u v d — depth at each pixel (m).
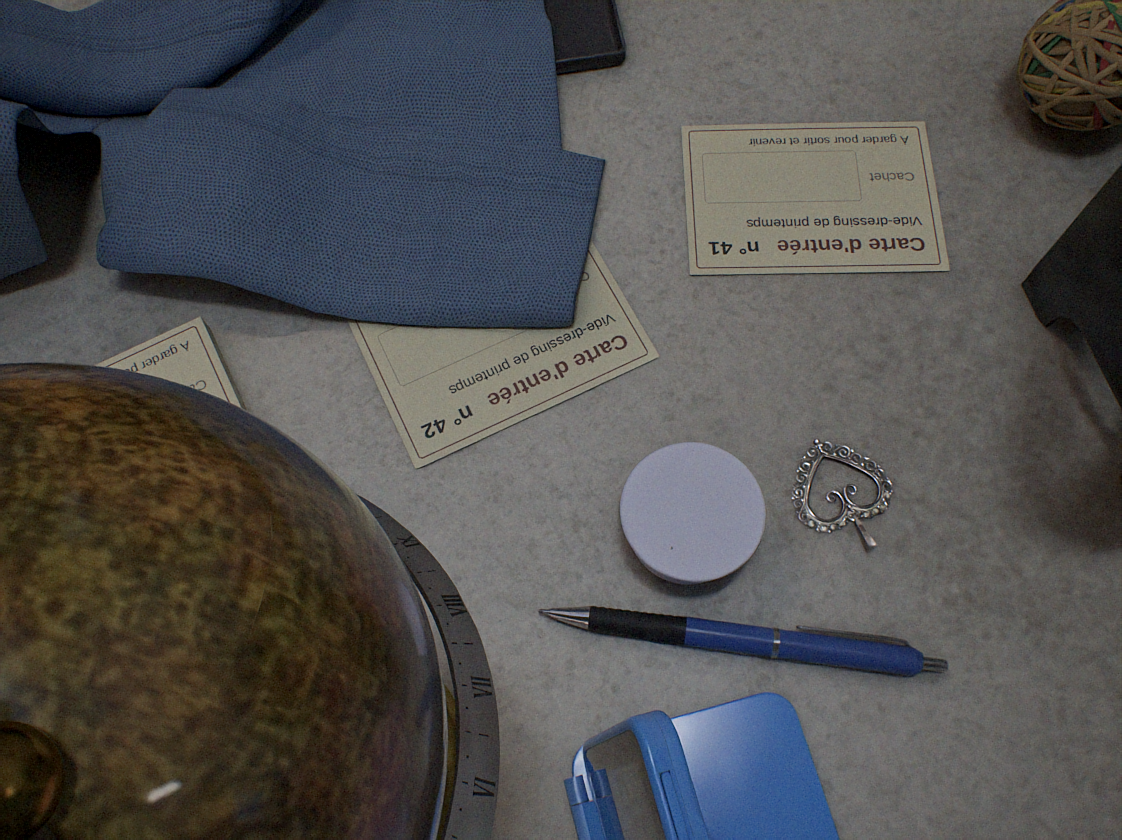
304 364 0.379
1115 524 0.346
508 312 0.374
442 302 0.378
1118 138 0.405
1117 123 0.382
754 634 0.327
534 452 0.363
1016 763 0.318
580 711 0.329
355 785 0.123
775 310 0.381
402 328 0.382
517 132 0.411
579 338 0.378
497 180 0.400
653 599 0.342
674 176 0.405
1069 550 0.343
